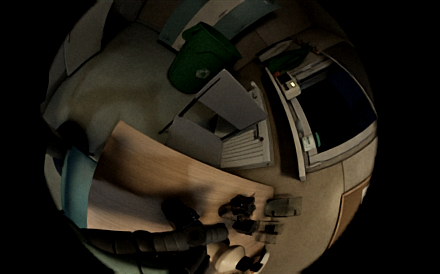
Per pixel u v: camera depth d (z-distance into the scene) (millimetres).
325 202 202
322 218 154
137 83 905
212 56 826
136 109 840
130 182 140
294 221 290
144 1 618
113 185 116
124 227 90
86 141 439
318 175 329
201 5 700
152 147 192
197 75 1045
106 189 104
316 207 235
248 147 733
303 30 693
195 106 1355
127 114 769
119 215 97
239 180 327
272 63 874
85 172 194
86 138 452
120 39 793
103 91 628
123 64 816
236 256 73
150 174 171
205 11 782
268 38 1177
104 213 78
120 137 154
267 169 640
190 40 772
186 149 560
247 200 249
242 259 65
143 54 1034
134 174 151
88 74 489
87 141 454
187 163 231
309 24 492
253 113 528
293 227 267
